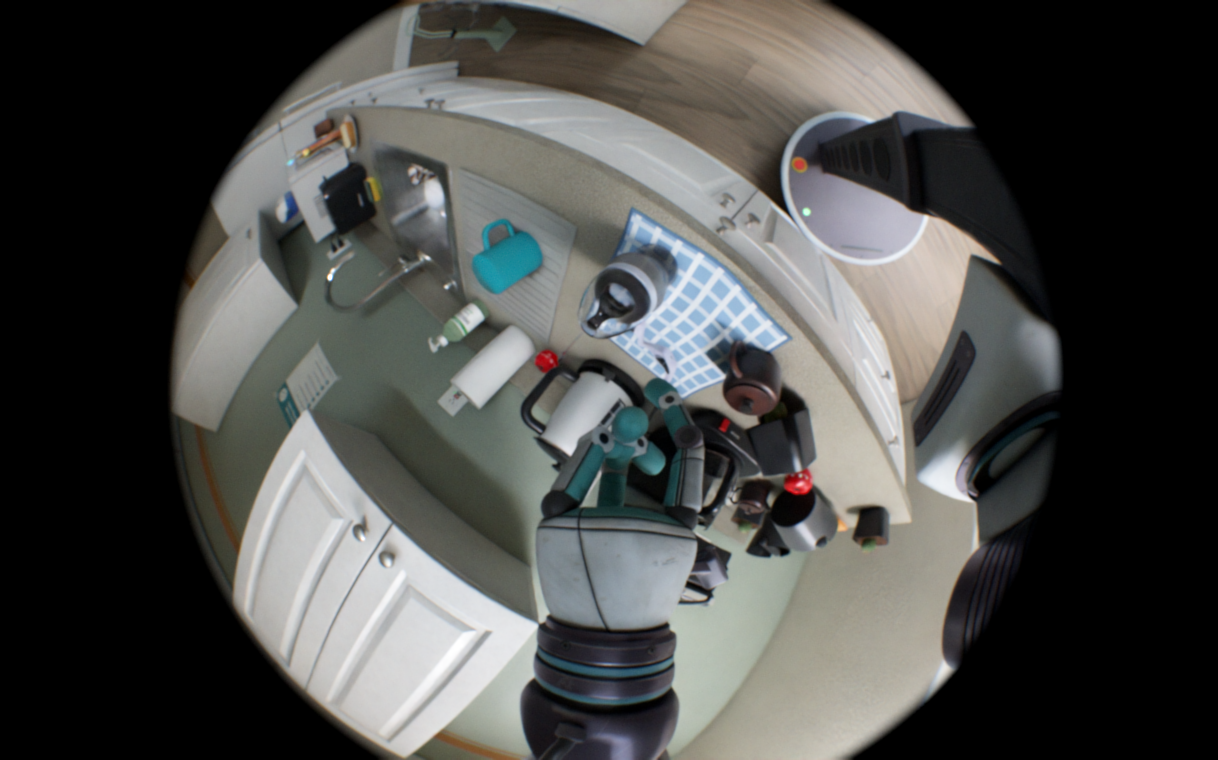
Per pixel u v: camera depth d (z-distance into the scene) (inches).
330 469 9.95
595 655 2.10
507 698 13.47
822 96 10.67
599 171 9.43
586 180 10.10
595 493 28.39
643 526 3.21
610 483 5.64
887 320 28.19
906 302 23.55
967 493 2.24
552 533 3.35
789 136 18.90
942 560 9.97
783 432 11.65
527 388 29.23
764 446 12.77
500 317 26.63
